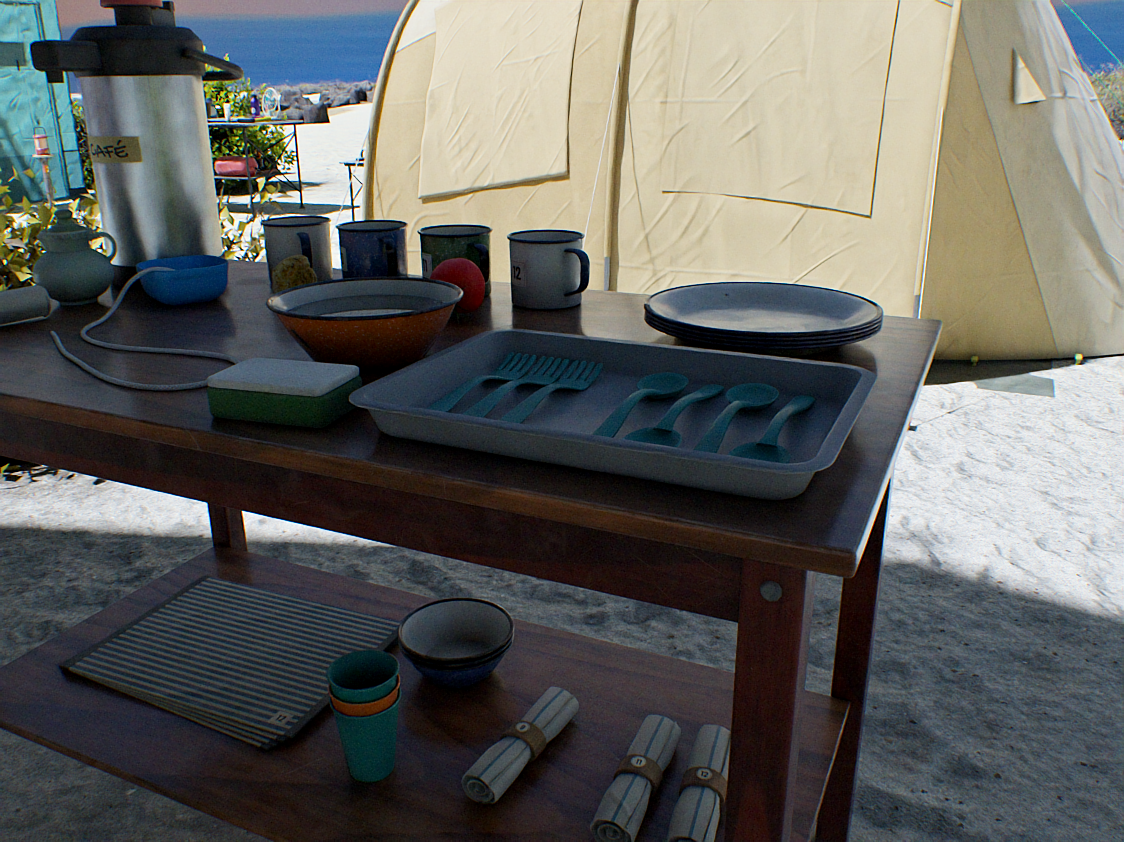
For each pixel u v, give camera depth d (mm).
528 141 3607
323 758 1052
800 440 673
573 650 1252
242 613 1323
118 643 1253
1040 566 1991
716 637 1750
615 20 3427
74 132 8760
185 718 1121
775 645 587
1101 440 2689
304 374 739
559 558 651
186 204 1216
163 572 2004
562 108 3526
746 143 3264
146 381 837
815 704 1136
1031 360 3458
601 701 1147
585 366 822
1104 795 1345
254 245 3237
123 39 1122
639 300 1132
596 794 995
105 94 1149
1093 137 3515
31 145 8384
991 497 2327
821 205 3191
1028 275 3343
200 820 1319
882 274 3147
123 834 1294
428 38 3868
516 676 1197
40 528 2210
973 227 3204
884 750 1446
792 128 3198
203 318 1067
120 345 938
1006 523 2188
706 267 3406
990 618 1800
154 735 1091
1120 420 2847
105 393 805
